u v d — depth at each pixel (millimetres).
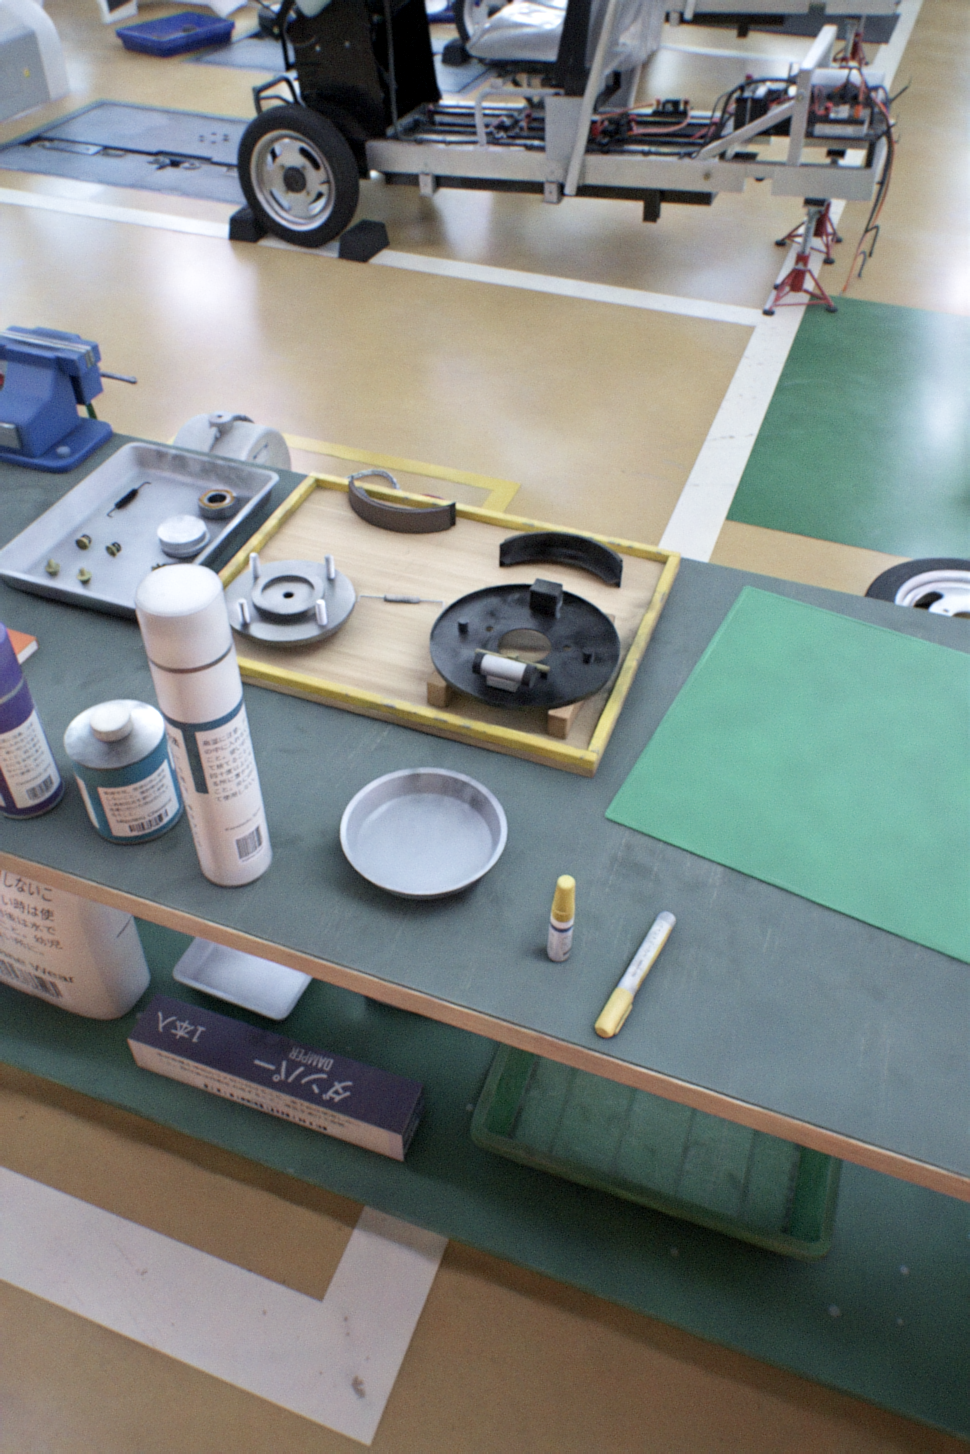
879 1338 1303
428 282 3925
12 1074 1738
